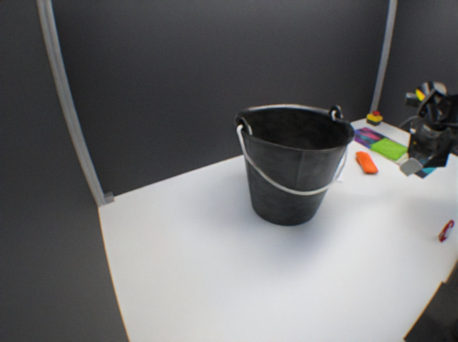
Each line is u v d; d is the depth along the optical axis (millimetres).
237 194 777
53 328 155
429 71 997
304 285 501
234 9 663
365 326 407
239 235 633
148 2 533
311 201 597
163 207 725
